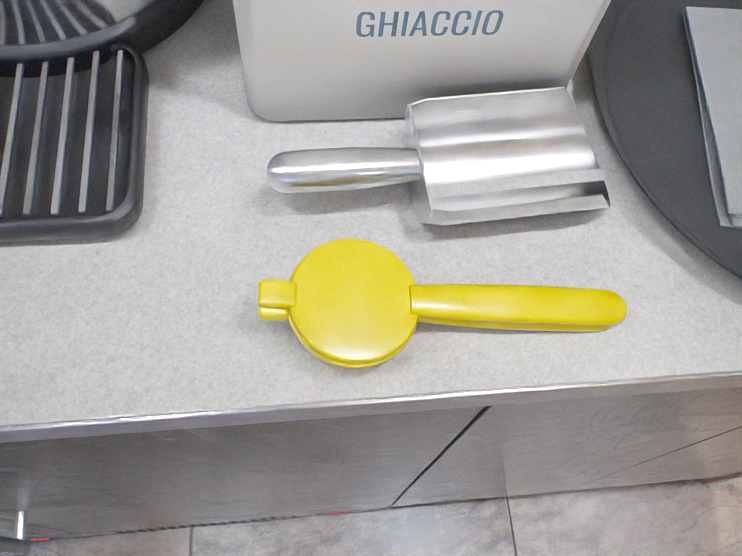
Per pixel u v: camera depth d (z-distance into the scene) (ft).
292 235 1.386
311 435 1.820
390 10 1.218
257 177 1.435
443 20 1.252
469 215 1.292
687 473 3.803
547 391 1.302
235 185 1.423
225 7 1.619
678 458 3.097
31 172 1.305
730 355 1.351
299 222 1.399
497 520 4.330
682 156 1.526
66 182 1.352
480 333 1.330
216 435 1.707
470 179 1.473
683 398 1.828
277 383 1.259
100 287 1.309
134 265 1.333
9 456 1.708
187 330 1.287
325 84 1.384
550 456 2.637
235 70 1.545
